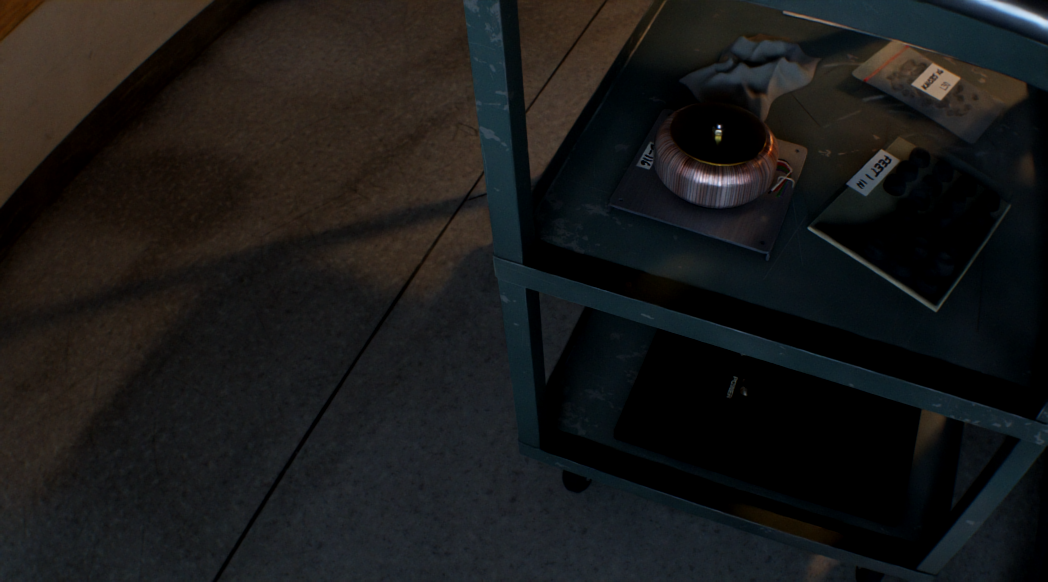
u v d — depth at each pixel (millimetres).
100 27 1588
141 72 1754
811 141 852
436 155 1621
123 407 1264
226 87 1822
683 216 772
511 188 656
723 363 1039
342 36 1926
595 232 778
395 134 1670
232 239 1500
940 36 412
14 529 1108
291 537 1117
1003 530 1058
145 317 1387
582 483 1096
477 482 1167
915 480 936
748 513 927
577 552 1093
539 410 913
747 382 984
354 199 1552
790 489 925
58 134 1571
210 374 1303
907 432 958
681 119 780
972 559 1036
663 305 719
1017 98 904
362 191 1565
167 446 1216
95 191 1618
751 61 940
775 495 939
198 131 1722
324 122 1710
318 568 1086
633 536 1104
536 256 762
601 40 1858
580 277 744
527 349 819
